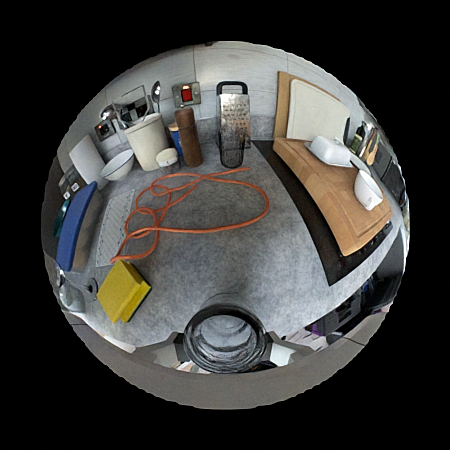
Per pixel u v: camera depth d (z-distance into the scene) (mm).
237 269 202
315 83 180
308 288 177
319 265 195
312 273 189
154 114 264
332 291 167
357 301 537
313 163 262
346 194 211
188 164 326
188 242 228
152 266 205
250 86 253
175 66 141
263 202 267
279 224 240
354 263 182
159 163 286
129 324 146
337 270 181
